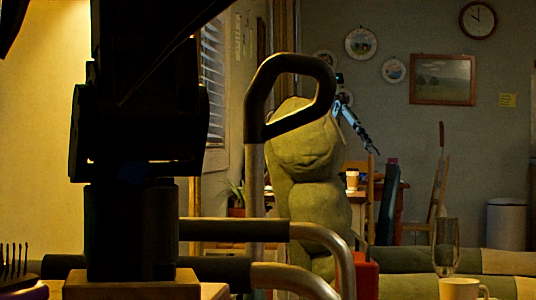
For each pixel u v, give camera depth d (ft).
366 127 25.451
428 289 8.043
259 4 18.859
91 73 2.021
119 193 2.061
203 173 12.446
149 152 2.036
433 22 24.859
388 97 25.274
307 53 25.366
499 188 25.247
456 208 25.456
